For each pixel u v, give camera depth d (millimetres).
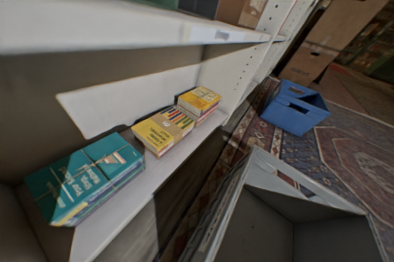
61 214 208
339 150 831
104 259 298
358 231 274
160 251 324
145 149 419
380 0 1096
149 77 419
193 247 263
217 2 194
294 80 1715
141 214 373
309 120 745
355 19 1213
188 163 528
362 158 821
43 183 232
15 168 269
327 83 2328
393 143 1084
